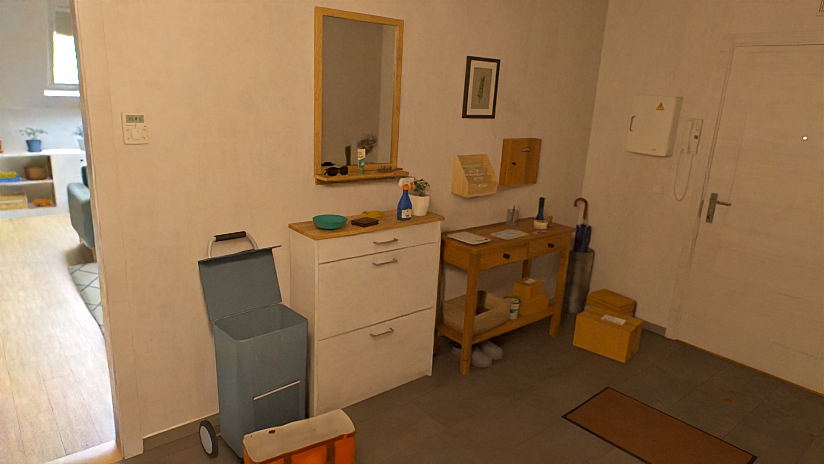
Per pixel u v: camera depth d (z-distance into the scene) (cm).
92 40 192.6
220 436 255.5
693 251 369.0
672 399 308.8
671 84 365.6
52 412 266.4
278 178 254.7
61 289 415.6
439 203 328.2
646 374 335.4
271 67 239.8
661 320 392.6
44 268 456.8
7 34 541.5
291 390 232.7
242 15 226.3
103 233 209.8
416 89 295.9
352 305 268.1
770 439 276.7
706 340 369.7
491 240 321.0
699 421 288.9
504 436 267.2
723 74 338.9
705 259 363.3
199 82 221.5
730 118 340.5
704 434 276.4
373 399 292.6
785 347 333.4
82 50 191.6
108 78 198.7
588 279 421.0
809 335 322.8
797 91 311.7
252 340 213.3
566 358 350.2
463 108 321.2
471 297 310.0
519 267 398.0
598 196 418.8
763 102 325.5
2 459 232.7
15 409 267.1
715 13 339.3
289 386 231.4
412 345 303.5
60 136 641.8
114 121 204.9
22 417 261.3
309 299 256.7
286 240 265.4
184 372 247.1
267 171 250.3
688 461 254.5
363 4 262.2
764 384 331.3
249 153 242.6
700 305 369.7
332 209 278.7
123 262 217.0
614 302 391.0
